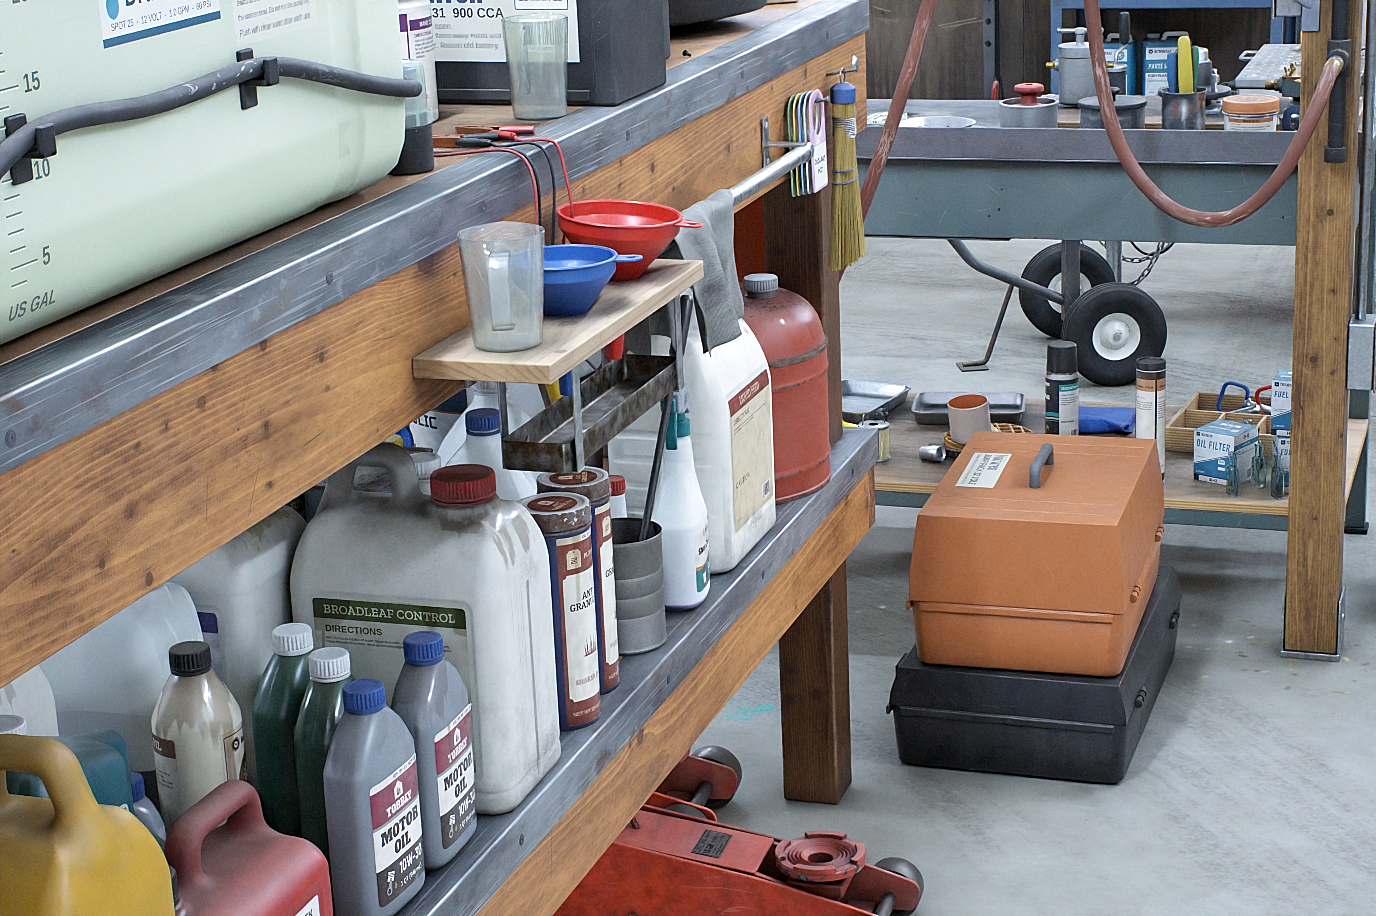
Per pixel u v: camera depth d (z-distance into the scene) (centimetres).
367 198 228.4
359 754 228.3
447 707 241.9
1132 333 616.2
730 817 389.0
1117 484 404.0
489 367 223.6
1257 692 428.3
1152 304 612.3
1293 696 426.0
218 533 194.7
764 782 401.0
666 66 303.2
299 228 216.2
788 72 332.0
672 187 290.7
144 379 182.2
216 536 194.4
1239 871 364.5
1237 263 742.5
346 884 231.2
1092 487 403.1
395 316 222.5
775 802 393.6
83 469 176.1
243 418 197.4
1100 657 390.5
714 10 326.0
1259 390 490.7
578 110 272.9
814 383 351.5
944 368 641.6
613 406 257.4
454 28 277.7
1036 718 393.9
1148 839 375.7
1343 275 420.9
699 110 296.8
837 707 388.1
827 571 364.0
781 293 357.1
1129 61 884.3
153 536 185.5
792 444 350.1
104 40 179.3
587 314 239.3
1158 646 418.9
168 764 235.0
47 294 175.7
